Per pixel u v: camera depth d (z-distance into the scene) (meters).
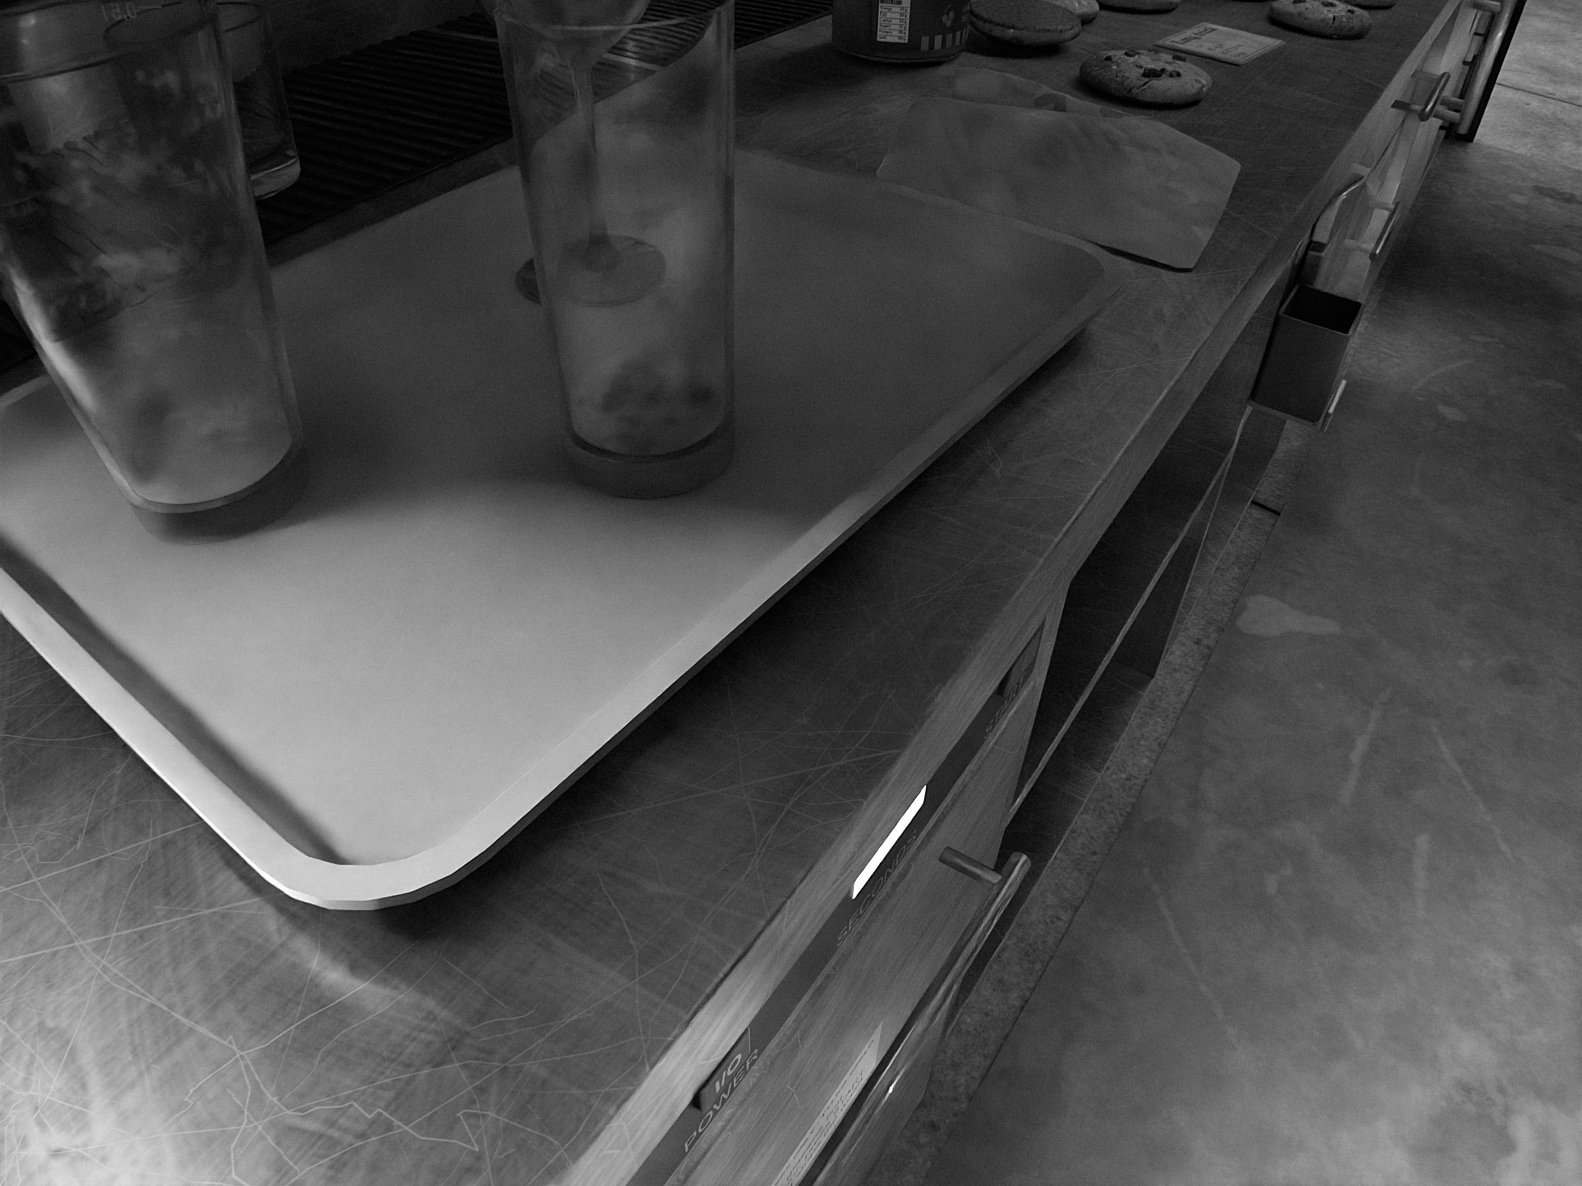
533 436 0.378
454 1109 0.210
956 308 0.450
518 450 0.372
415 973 0.233
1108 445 0.384
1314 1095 1.077
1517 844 1.307
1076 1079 1.099
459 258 0.486
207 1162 0.200
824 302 0.452
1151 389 0.413
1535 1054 1.099
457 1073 0.216
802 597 0.324
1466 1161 1.018
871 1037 0.627
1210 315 0.460
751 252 0.488
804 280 0.468
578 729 0.257
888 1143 0.963
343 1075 0.215
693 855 0.257
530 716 0.283
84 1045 0.217
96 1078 0.211
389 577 0.324
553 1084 0.215
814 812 0.266
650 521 0.343
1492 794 1.367
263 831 0.234
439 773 0.269
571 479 0.360
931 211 0.491
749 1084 0.440
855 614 0.318
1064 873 1.293
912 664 0.304
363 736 0.278
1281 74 0.751
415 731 0.279
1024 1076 1.103
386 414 0.390
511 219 0.515
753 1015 0.265
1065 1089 1.092
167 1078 0.212
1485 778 1.387
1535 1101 1.060
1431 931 1.218
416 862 0.229
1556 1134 1.032
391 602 0.315
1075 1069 1.108
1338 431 2.007
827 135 0.618
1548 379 2.185
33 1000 0.224
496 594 0.318
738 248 0.492
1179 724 1.463
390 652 0.300
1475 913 1.234
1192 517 1.022
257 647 0.301
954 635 0.312
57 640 0.277
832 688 0.297
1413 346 2.269
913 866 0.524
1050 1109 1.076
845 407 0.392
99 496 0.355
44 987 0.226
